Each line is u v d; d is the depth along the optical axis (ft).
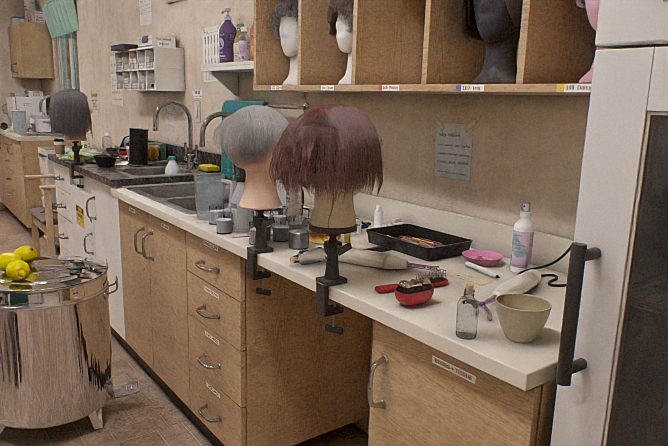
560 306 4.196
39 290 6.642
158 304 7.998
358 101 7.083
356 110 4.241
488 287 4.586
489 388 3.478
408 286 4.025
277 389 6.477
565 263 5.008
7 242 16.760
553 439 3.237
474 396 3.579
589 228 2.939
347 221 4.373
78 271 7.295
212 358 6.715
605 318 2.920
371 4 5.576
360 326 7.054
